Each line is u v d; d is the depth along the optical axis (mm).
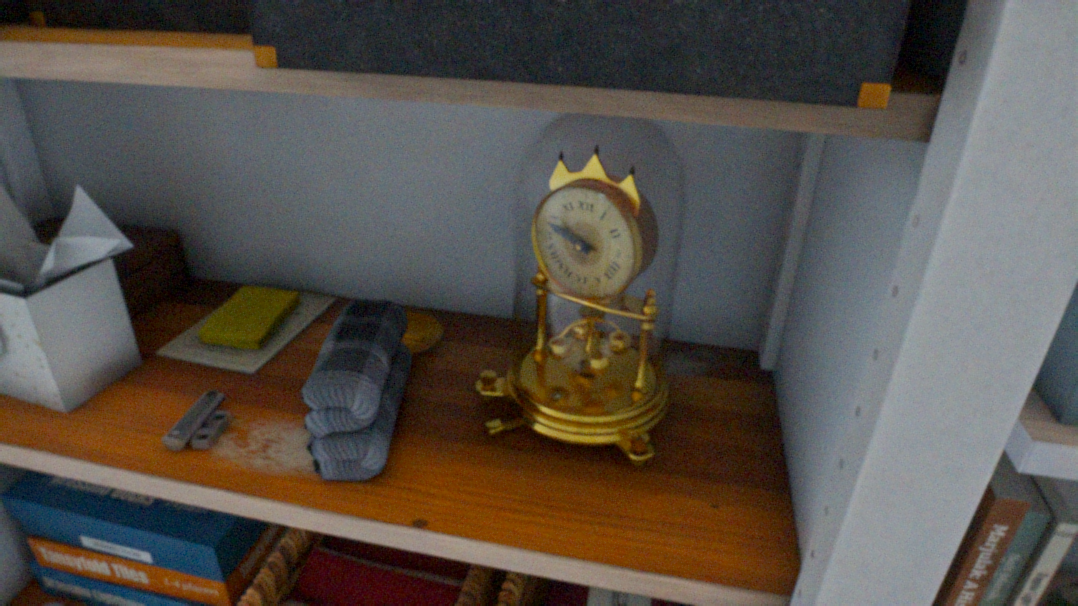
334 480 487
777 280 598
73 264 518
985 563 551
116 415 543
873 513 312
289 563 626
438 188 651
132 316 675
